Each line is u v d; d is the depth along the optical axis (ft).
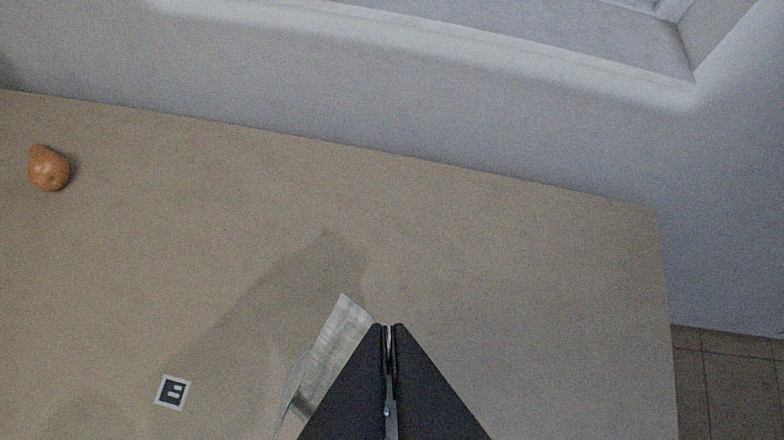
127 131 2.508
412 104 2.533
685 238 3.417
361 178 2.533
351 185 2.506
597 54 1.923
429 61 2.224
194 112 2.869
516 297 2.318
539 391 2.114
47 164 2.140
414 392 0.437
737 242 3.338
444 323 2.217
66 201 2.275
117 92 2.764
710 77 1.982
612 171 2.798
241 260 2.245
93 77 2.649
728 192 2.773
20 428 1.772
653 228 2.611
